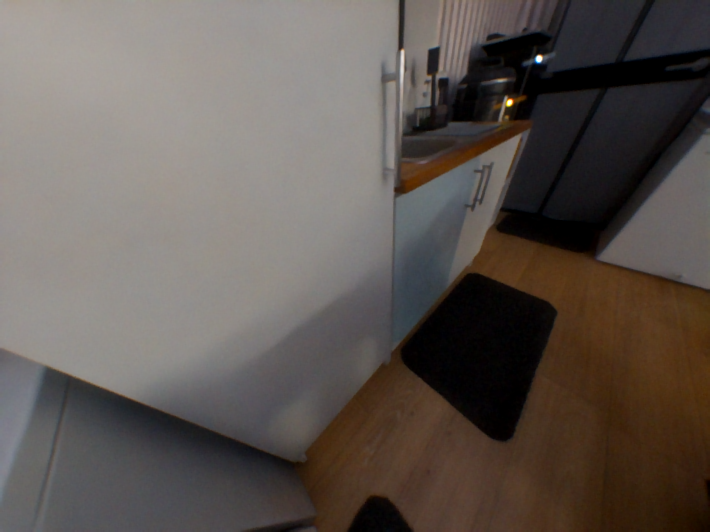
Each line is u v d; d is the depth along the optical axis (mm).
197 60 164
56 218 147
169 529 212
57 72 126
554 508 608
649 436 709
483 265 1489
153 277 200
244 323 295
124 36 137
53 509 149
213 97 179
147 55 146
